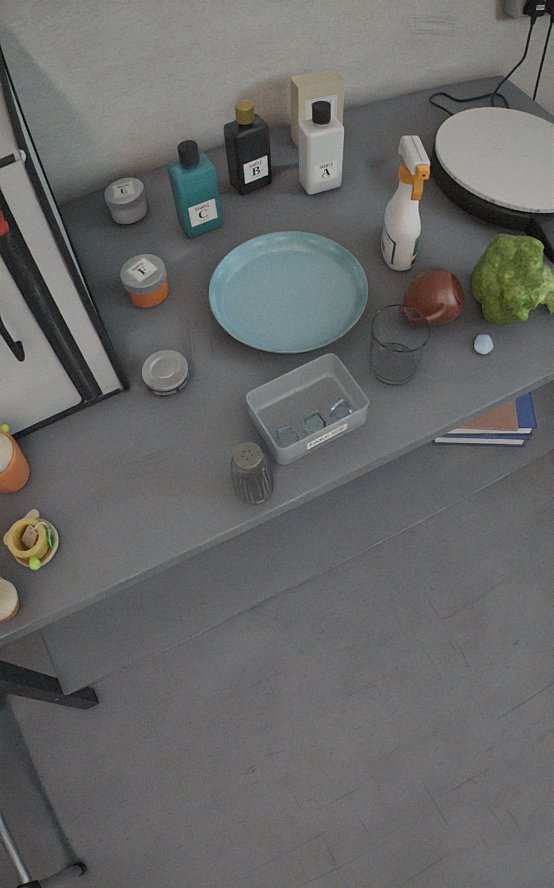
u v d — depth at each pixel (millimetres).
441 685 1413
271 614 1483
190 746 1334
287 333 917
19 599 733
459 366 906
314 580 1524
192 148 869
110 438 840
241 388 880
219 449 836
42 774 1280
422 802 1288
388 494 1373
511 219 1009
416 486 1383
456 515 1609
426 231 1031
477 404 878
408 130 1165
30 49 788
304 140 965
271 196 1062
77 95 905
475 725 1370
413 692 1405
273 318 929
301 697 1395
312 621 1478
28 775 1276
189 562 1292
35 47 790
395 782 1309
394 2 1025
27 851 1188
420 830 1258
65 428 845
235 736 1349
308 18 984
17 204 544
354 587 1518
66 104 908
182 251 999
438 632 1471
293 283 961
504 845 1238
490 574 1539
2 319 652
